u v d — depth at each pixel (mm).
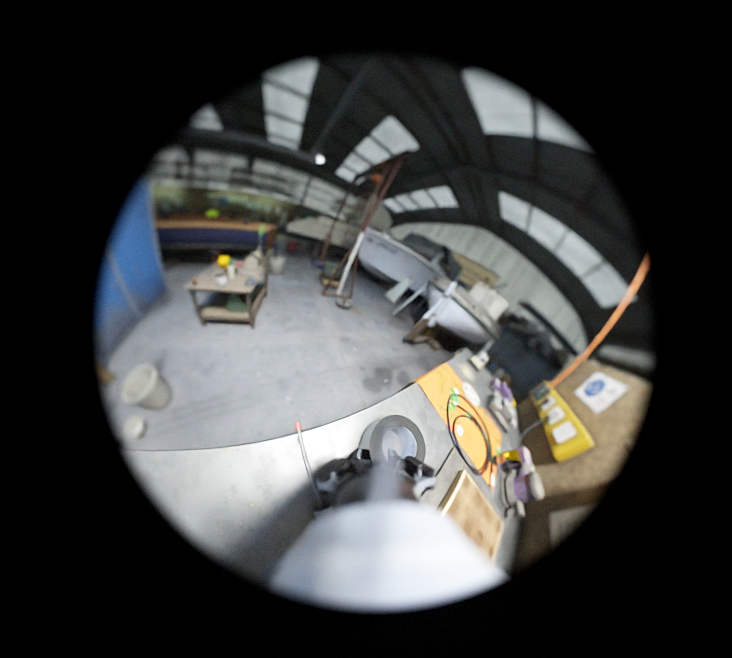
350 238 4173
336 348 1509
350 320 2107
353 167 3738
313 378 1083
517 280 3837
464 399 412
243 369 763
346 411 987
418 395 347
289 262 2908
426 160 2412
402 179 3909
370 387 1301
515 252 3647
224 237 971
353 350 1618
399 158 1029
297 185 4360
